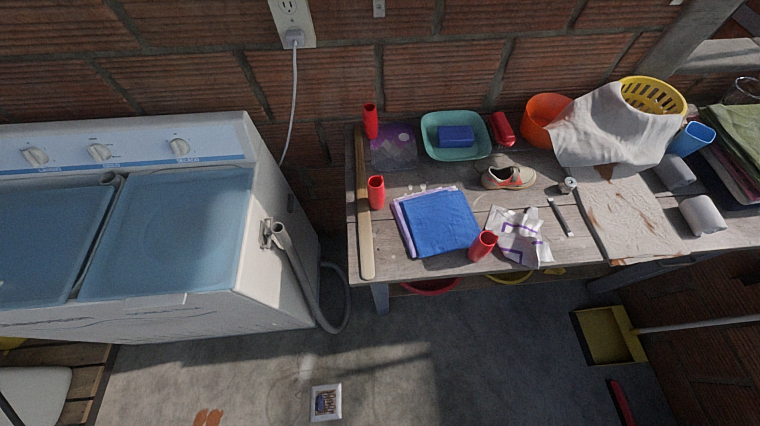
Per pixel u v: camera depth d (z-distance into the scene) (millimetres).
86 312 627
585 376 1240
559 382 1228
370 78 725
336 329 1201
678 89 861
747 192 660
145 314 699
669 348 1171
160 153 708
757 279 874
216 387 1205
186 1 545
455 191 725
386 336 1307
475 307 1372
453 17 614
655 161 707
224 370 1235
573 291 1414
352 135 819
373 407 1178
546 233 679
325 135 888
